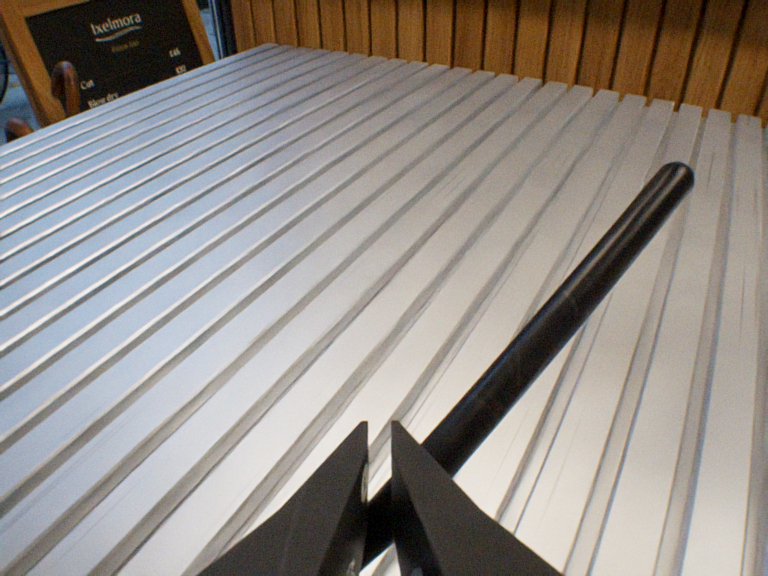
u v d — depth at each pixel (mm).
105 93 1342
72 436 281
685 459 280
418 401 315
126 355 341
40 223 457
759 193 485
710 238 425
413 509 88
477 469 265
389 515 114
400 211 470
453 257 410
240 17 1049
